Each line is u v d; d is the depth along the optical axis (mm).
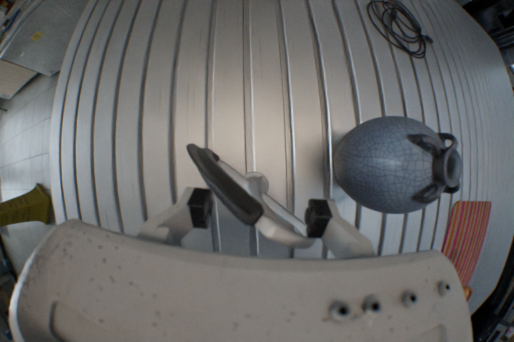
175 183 228
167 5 193
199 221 100
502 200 260
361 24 208
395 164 103
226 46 205
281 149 218
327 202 105
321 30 207
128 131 208
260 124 215
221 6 198
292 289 54
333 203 105
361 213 230
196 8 196
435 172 85
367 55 212
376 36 210
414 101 221
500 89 232
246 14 212
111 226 217
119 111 205
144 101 217
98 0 179
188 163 215
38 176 1009
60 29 481
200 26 200
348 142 150
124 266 52
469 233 247
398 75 222
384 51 213
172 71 206
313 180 223
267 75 211
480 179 242
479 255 260
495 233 269
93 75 196
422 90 220
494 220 261
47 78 926
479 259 267
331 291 53
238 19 202
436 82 220
